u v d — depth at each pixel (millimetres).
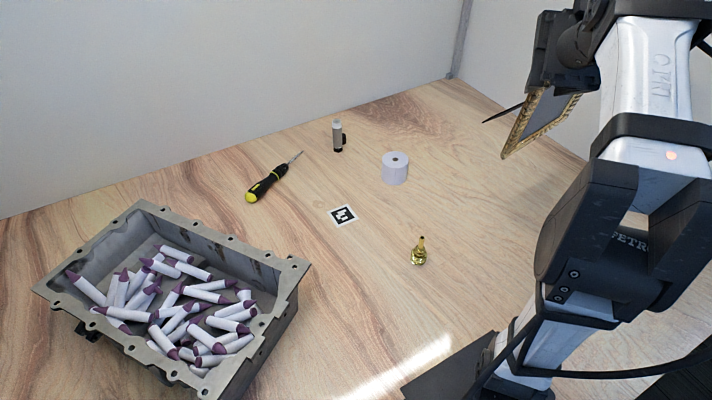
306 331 710
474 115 1187
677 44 318
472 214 905
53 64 770
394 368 662
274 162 1041
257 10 898
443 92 1281
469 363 641
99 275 732
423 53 1229
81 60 789
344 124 1160
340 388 641
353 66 1127
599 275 302
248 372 610
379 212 912
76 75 801
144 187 978
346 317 728
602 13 380
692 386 1477
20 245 853
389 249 837
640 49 319
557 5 949
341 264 811
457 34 1247
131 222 772
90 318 615
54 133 847
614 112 313
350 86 1167
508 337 468
